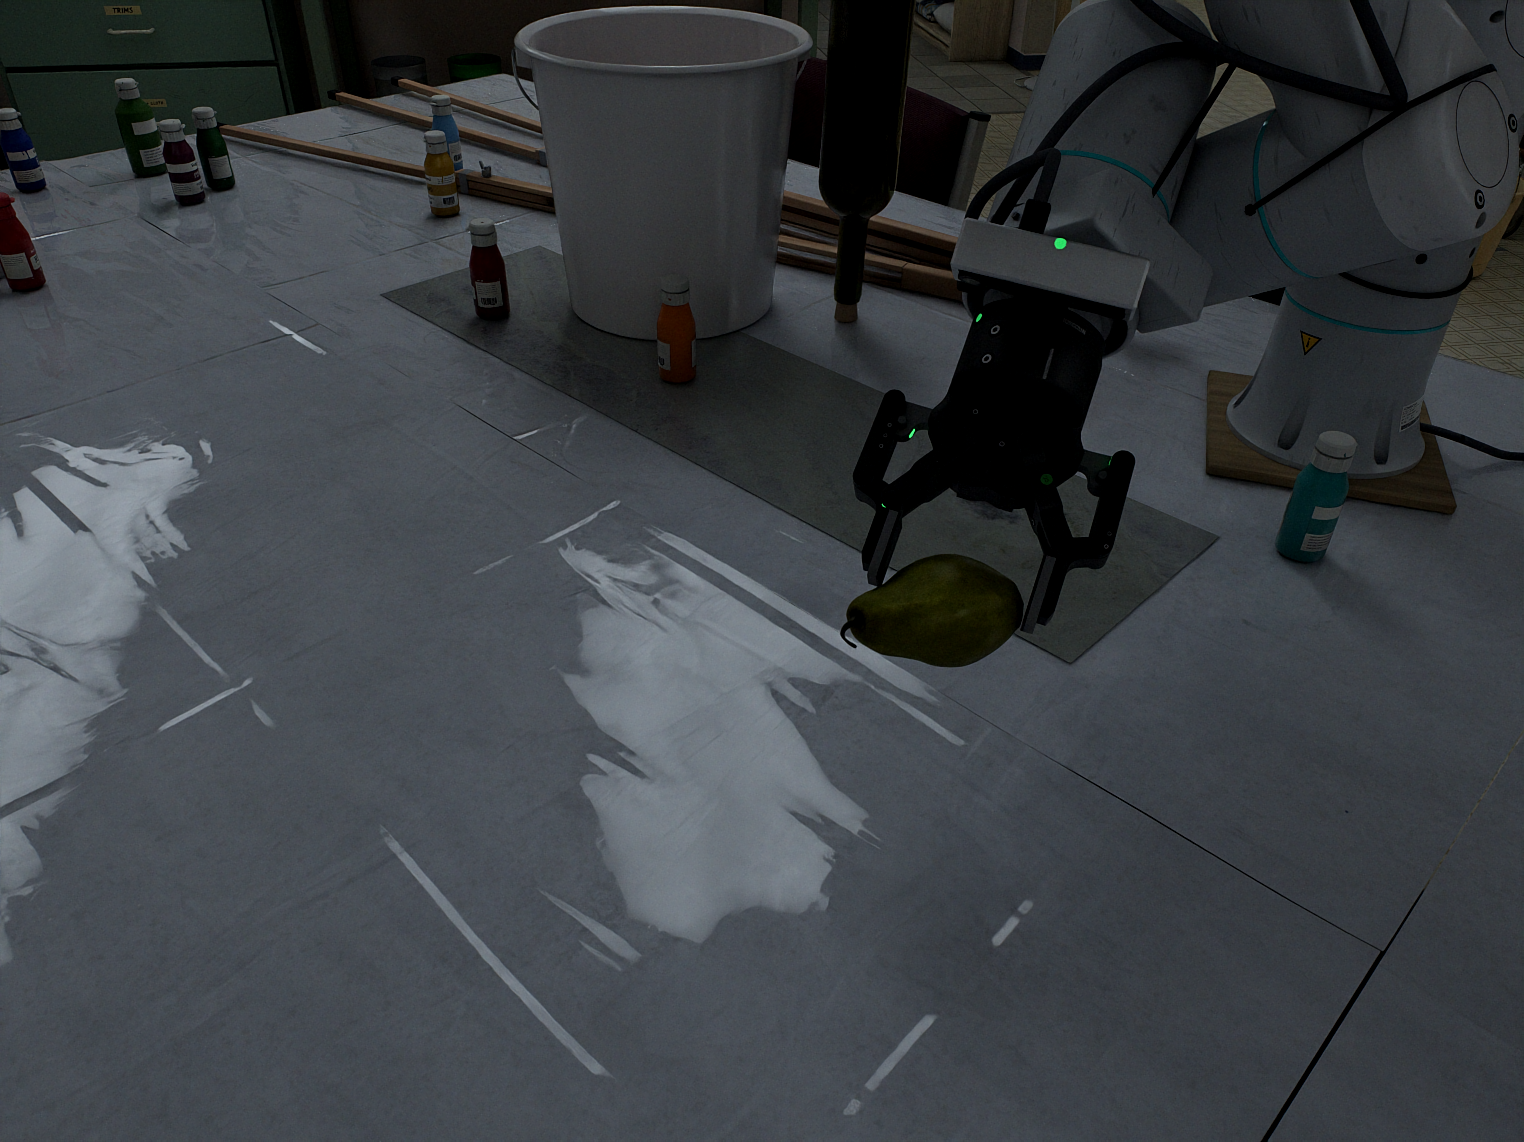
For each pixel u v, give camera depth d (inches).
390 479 37.00
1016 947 23.02
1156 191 24.56
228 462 37.72
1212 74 26.15
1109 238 22.75
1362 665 30.18
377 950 22.78
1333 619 31.74
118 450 38.24
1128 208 23.07
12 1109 20.08
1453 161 22.26
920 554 33.90
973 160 62.84
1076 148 24.44
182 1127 19.86
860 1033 21.46
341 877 24.21
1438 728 28.28
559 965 22.55
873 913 23.64
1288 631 31.29
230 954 22.66
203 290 49.09
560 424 40.06
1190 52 24.80
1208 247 26.33
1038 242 21.60
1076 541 23.42
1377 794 26.49
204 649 30.10
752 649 30.38
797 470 37.66
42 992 21.93
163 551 33.63
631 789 26.32
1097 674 29.75
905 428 24.83
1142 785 26.58
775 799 26.13
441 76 161.79
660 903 23.78
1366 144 22.91
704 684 29.25
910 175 65.74
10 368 42.97
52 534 34.25
